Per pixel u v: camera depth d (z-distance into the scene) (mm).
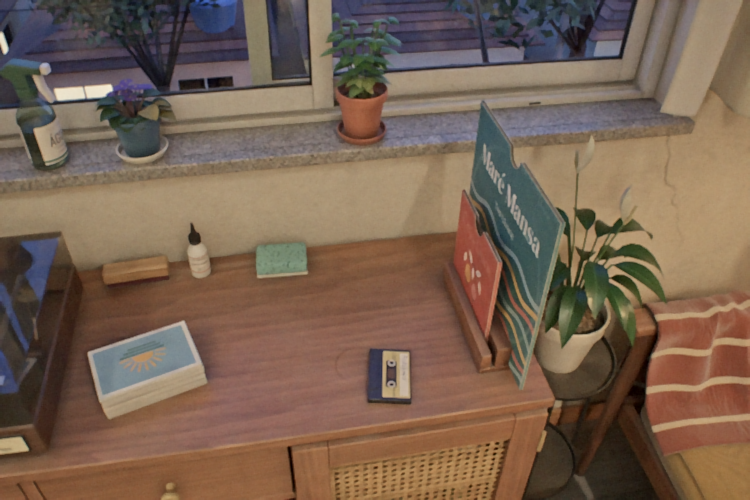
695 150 1281
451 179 1219
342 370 1013
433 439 972
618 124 1188
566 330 1115
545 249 827
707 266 1515
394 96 1221
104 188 1098
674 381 1353
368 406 962
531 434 1014
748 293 1362
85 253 1176
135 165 1061
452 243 1254
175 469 939
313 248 1236
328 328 1080
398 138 1136
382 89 1108
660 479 1353
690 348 1323
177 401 963
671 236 1427
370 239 1276
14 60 958
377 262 1208
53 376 919
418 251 1234
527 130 1165
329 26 1075
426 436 964
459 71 1203
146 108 1026
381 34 1045
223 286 1153
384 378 989
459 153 1185
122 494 956
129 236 1170
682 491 1258
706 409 1347
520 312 938
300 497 1010
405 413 954
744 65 1034
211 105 1126
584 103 1248
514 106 1229
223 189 1143
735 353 1338
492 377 1007
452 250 1238
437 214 1267
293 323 1088
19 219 1106
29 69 949
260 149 1103
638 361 1391
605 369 1304
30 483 901
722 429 1306
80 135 1108
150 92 1049
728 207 1401
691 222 1410
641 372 1536
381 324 1089
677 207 1373
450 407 963
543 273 841
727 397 1360
